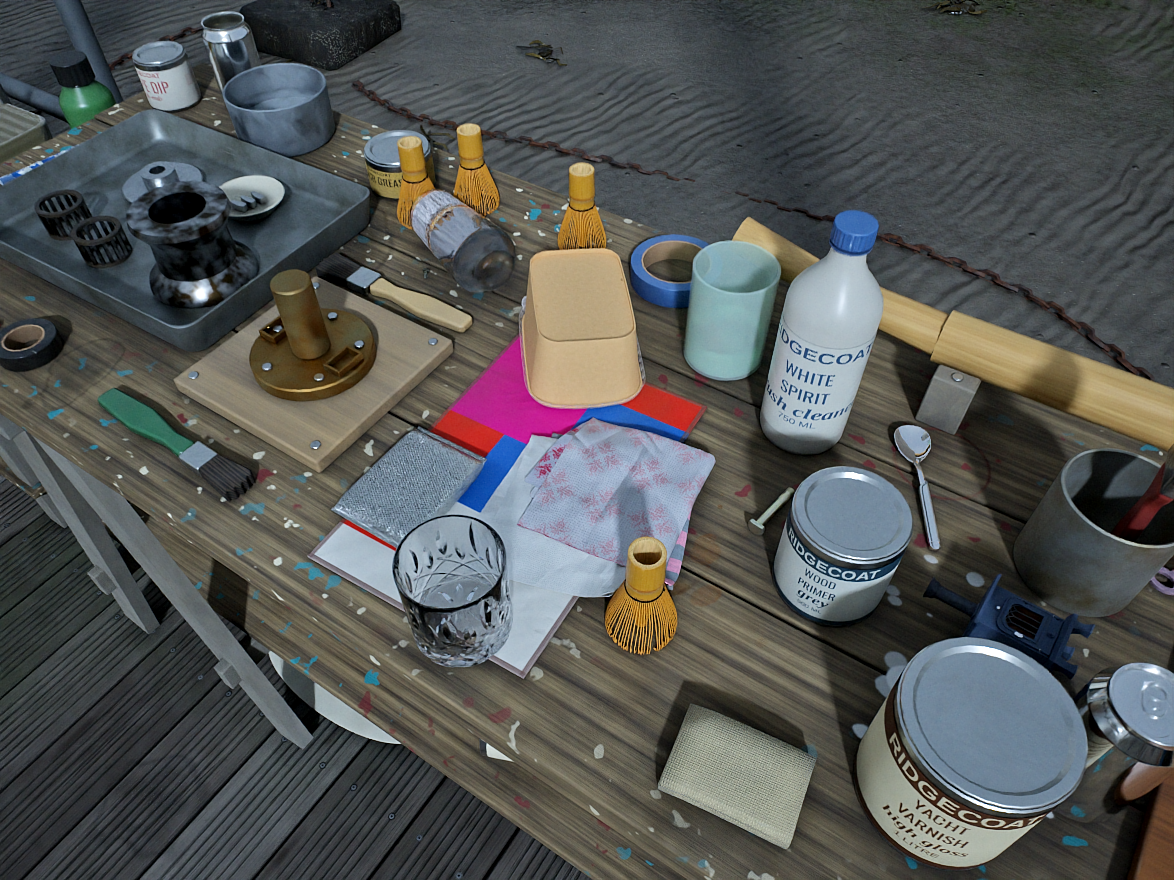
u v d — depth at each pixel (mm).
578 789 611
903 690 528
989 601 663
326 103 1164
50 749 1441
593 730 638
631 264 968
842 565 627
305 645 1268
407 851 1332
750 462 808
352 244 1036
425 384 878
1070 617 647
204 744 1445
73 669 1537
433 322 937
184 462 797
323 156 1168
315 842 1342
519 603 705
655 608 649
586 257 898
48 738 1453
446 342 893
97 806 1379
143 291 973
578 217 991
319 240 985
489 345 916
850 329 691
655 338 923
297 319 814
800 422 776
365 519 740
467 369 892
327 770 1416
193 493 786
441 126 4604
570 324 822
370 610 705
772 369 774
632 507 745
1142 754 509
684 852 581
